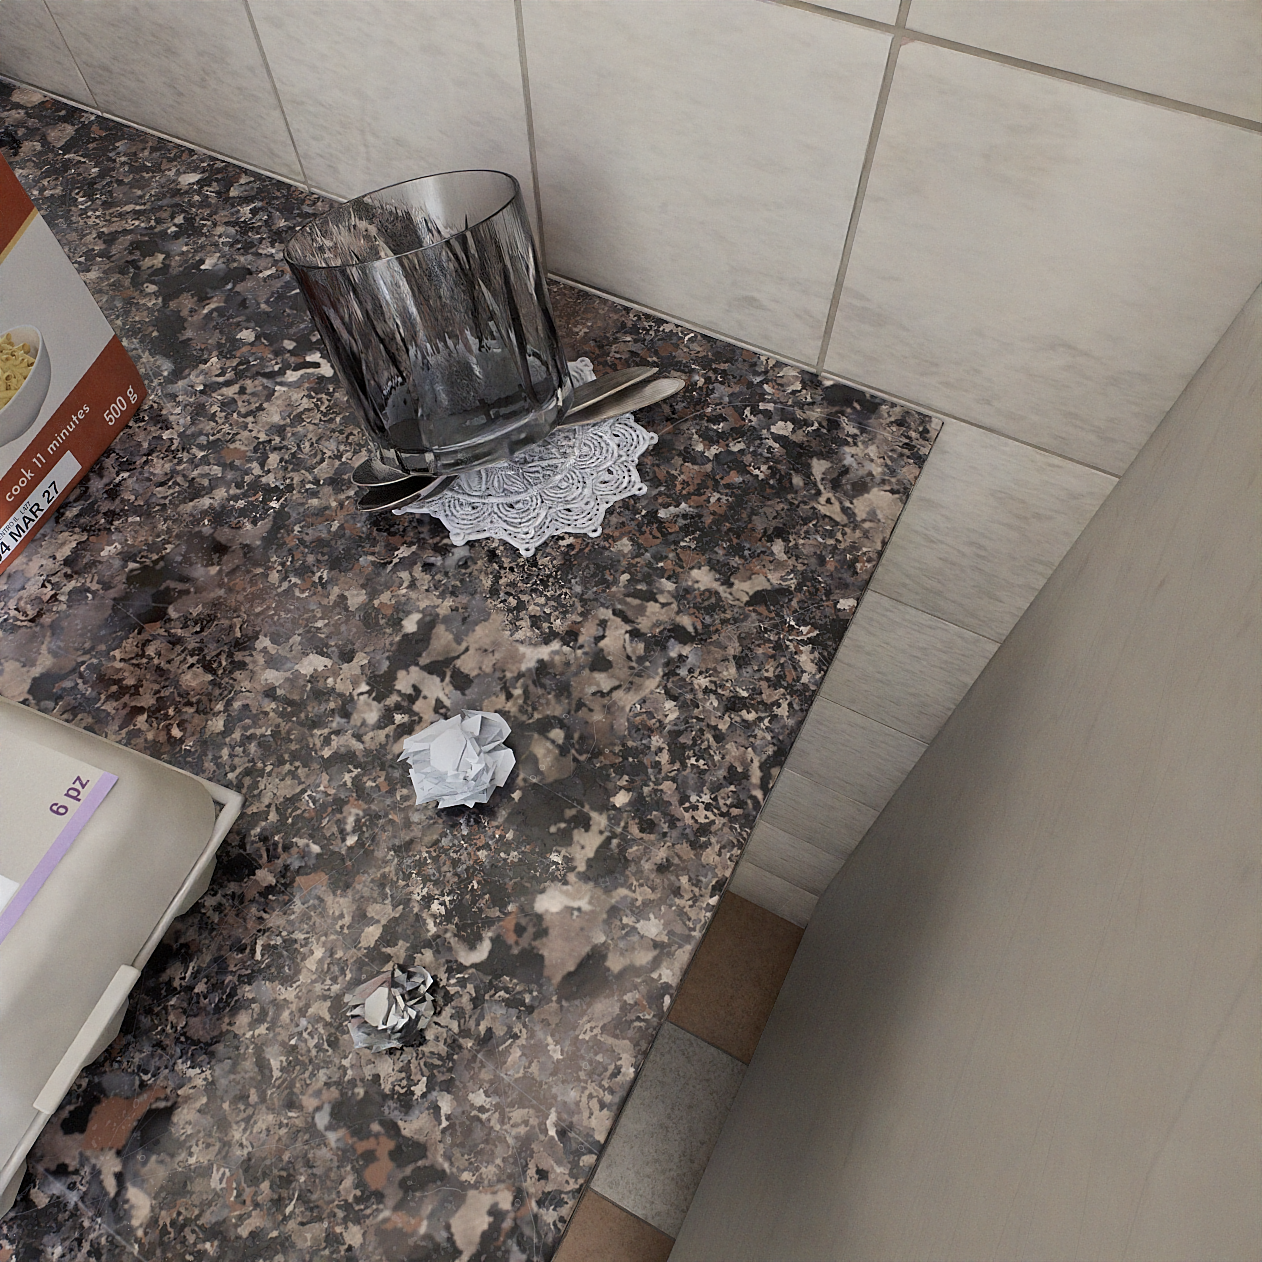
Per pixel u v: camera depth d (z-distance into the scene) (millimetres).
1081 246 332
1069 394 382
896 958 415
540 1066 290
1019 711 390
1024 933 248
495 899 315
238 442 415
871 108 329
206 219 490
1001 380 392
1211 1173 123
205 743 343
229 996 300
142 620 369
